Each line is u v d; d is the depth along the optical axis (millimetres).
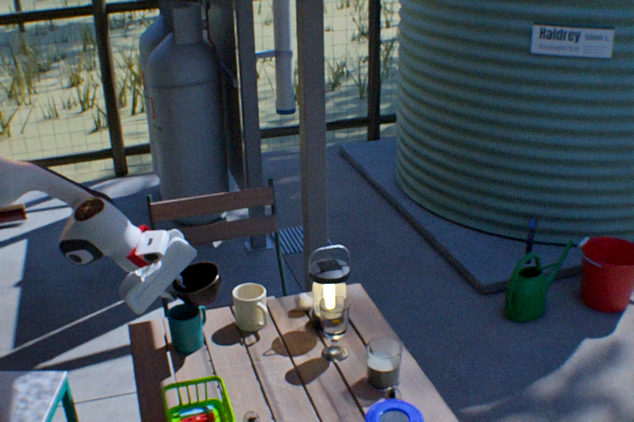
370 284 3352
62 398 1836
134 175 4705
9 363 2835
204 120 3511
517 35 3166
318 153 2395
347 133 5422
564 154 3303
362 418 1452
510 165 3426
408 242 3728
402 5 3784
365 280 3387
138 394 1537
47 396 1731
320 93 2306
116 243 1474
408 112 3933
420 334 2969
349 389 1552
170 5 3491
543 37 3095
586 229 3444
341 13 10591
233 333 1745
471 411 2518
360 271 3466
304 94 2292
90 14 4238
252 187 3543
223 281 3411
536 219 3449
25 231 3971
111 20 10825
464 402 2564
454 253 3477
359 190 4370
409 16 3719
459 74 3445
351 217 4023
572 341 2877
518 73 3225
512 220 3542
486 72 3312
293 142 5266
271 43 8641
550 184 3382
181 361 1645
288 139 5331
